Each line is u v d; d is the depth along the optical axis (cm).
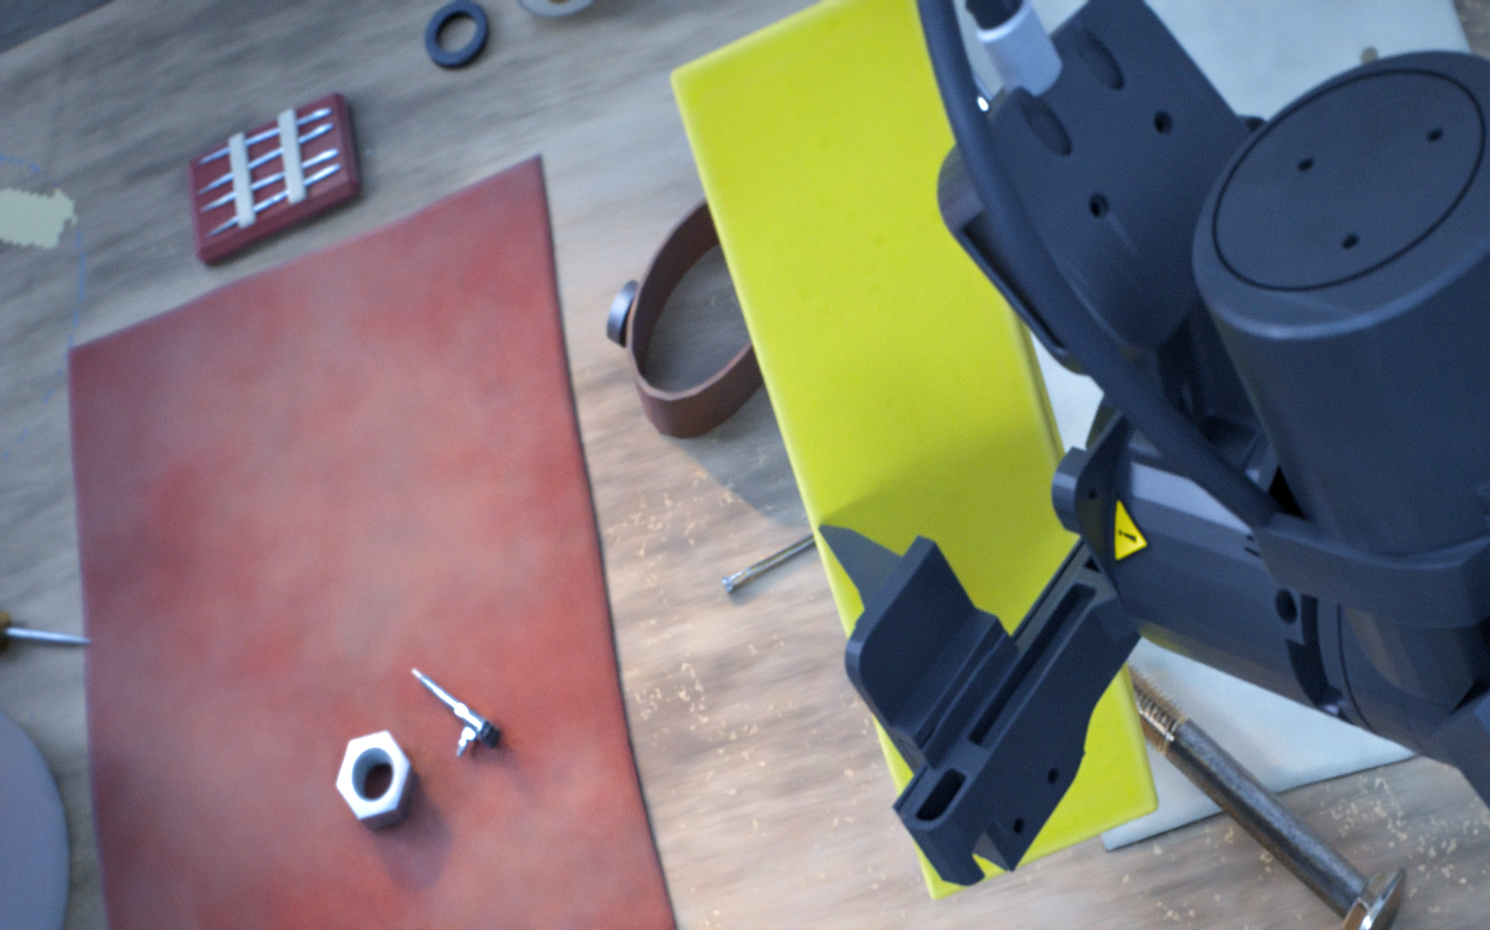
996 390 47.2
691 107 45.3
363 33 92.0
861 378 47.1
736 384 84.7
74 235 89.7
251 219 87.8
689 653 83.9
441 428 86.4
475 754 82.8
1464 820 81.8
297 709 83.3
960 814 39.9
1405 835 81.7
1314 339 28.6
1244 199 31.3
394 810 80.7
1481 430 29.2
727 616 84.2
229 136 90.7
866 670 40.0
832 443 47.5
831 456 47.6
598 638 83.9
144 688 83.5
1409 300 27.8
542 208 89.0
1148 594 39.9
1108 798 49.9
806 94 45.2
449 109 90.7
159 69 91.9
